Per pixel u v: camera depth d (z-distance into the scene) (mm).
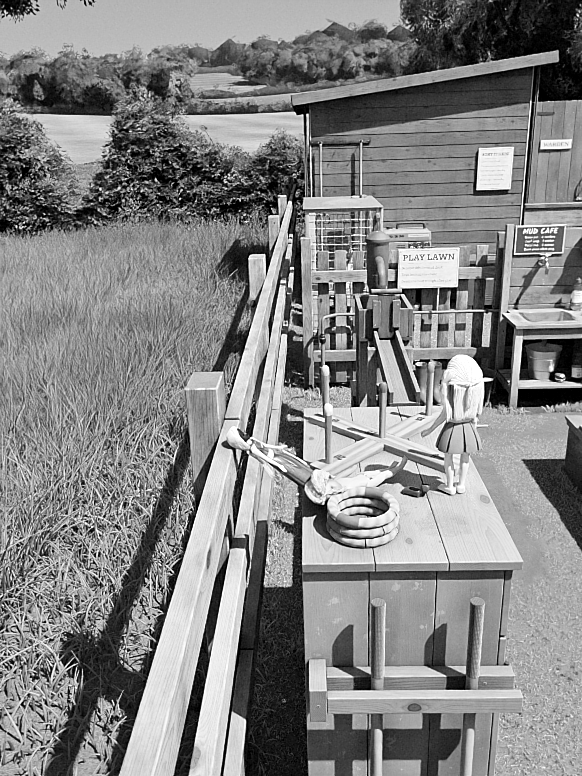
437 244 7164
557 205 4522
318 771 1544
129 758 743
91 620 2549
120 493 3529
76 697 2201
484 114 6728
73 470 3450
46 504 3148
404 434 1869
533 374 4505
